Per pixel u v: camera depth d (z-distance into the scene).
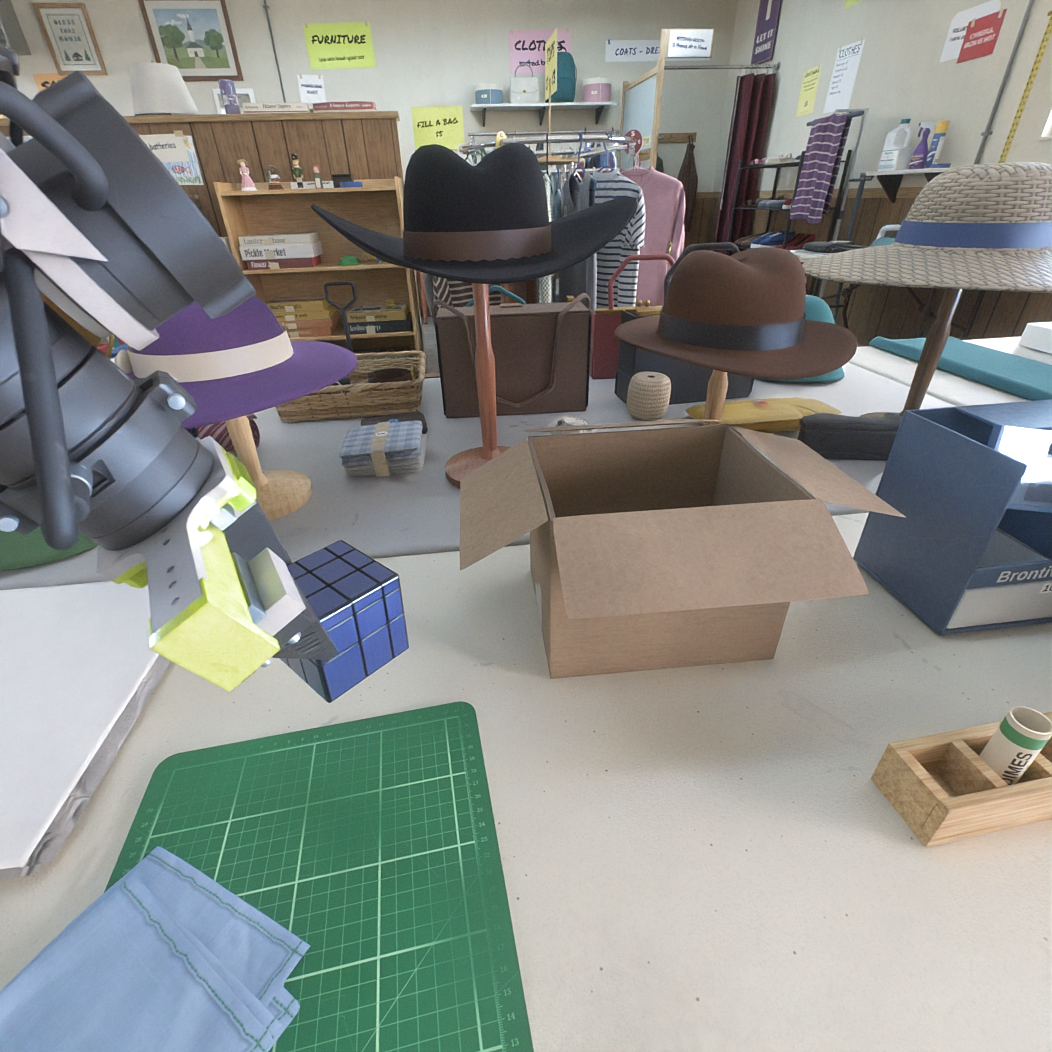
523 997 0.279
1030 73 2.495
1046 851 0.336
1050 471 0.458
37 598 0.553
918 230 0.733
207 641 0.171
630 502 0.566
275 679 0.476
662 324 0.725
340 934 0.306
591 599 0.344
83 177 0.147
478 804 0.369
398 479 0.808
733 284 0.628
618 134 4.961
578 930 0.307
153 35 4.472
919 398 0.856
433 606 0.554
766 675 0.463
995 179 0.663
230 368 0.593
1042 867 0.328
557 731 0.421
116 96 4.643
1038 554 0.512
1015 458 0.450
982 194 0.670
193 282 0.184
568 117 5.112
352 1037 0.268
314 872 0.334
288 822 0.362
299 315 3.034
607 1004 0.279
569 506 0.560
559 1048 0.265
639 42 4.891
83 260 0.164
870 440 0.797
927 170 2.899
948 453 0.468
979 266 0.649
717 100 5.188
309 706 0.449
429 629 0.525
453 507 0.730
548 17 4.727
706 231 5.769
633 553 0.363
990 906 0.311
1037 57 2.466
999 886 0.320
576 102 4.832
